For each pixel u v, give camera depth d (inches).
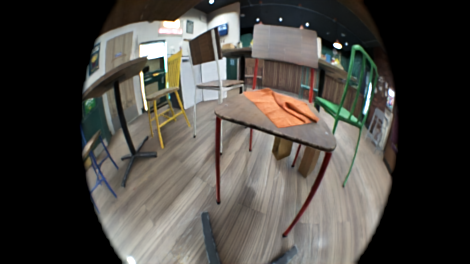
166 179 20.88
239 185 22.68
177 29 77.69
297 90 104.75
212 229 13.77
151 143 32.25
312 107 13.91
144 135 36.49
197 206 17.24
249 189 21.76
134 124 46.63
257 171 26.17
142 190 14.95
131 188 13.08
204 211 15.66
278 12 97.89
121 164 16.83
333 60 26.05
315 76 87.12
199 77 71.90
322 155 28.49
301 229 11.98
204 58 24.60
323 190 17.51
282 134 7.31
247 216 16.44
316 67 13.25
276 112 10.66
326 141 6.14
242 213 17.00
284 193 19.99
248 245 11.58
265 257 9.31
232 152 32.39
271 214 16.34
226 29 108.58
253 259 9.28
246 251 10.64
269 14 110.73
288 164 27.47
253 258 9.44
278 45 16.69
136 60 11.97
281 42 16.25
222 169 26.59
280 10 90.89
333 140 6.15
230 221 15.52
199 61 26.22
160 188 18.05
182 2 4.46
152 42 46.83
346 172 18.46
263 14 114.59
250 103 13.10
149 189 16.34
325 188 17.73
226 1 83.79
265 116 9.77
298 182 21.79
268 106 12.22
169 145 32.92
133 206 9.65
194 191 20.14
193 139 37.28
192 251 9.20
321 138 6.54
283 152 29.04
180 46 90.78
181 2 4.39
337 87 73.21
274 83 116.60
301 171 23.85
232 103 12.96
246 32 184.18
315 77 87.55
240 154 31.70
